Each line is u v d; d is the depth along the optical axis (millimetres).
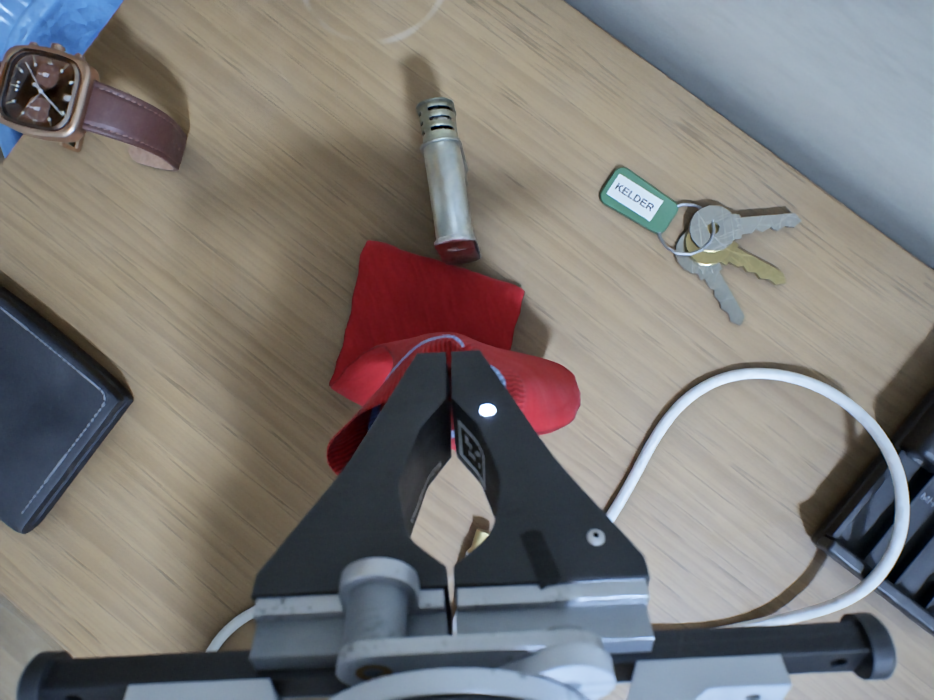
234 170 352
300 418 346
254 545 347
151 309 353
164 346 352
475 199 342
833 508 325
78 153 358
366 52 348
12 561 356
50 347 338
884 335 325
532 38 341
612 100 338
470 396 184
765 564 327
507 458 166
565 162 339
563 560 143
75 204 358
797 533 326
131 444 353
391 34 347
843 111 293
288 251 349
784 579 326
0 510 339
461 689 109
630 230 336
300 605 139
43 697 136
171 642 349
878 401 325
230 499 348
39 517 348
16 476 338
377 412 258
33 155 360
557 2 341
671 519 331
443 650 118
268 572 144
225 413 349
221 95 353
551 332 337
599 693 121
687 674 131
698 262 329
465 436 186
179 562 349
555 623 136
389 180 345
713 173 333
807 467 327
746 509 329
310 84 349
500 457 167
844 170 331
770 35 283
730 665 132
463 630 135
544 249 339
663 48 346
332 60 349
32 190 360
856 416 308
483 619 137
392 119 346
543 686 114
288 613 138
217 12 354
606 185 334
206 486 349
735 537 329
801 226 329
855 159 317
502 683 111
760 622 321
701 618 329
